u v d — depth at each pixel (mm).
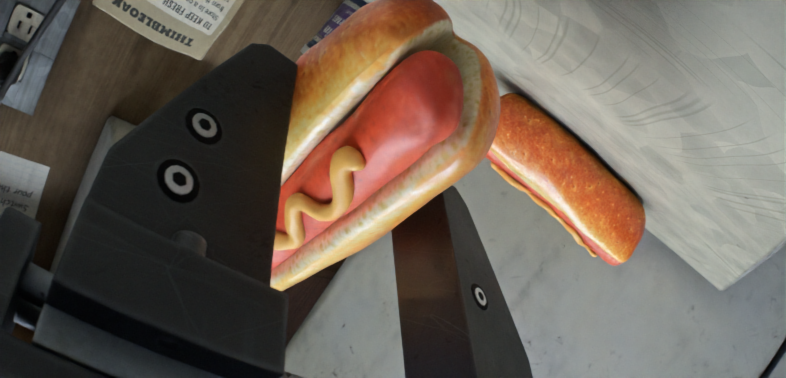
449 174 107
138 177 65
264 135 95
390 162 104
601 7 113
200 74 498
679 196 208
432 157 108
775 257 332
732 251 204
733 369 331
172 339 51
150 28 252
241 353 57
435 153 107
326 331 629
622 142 213
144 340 51
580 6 122
